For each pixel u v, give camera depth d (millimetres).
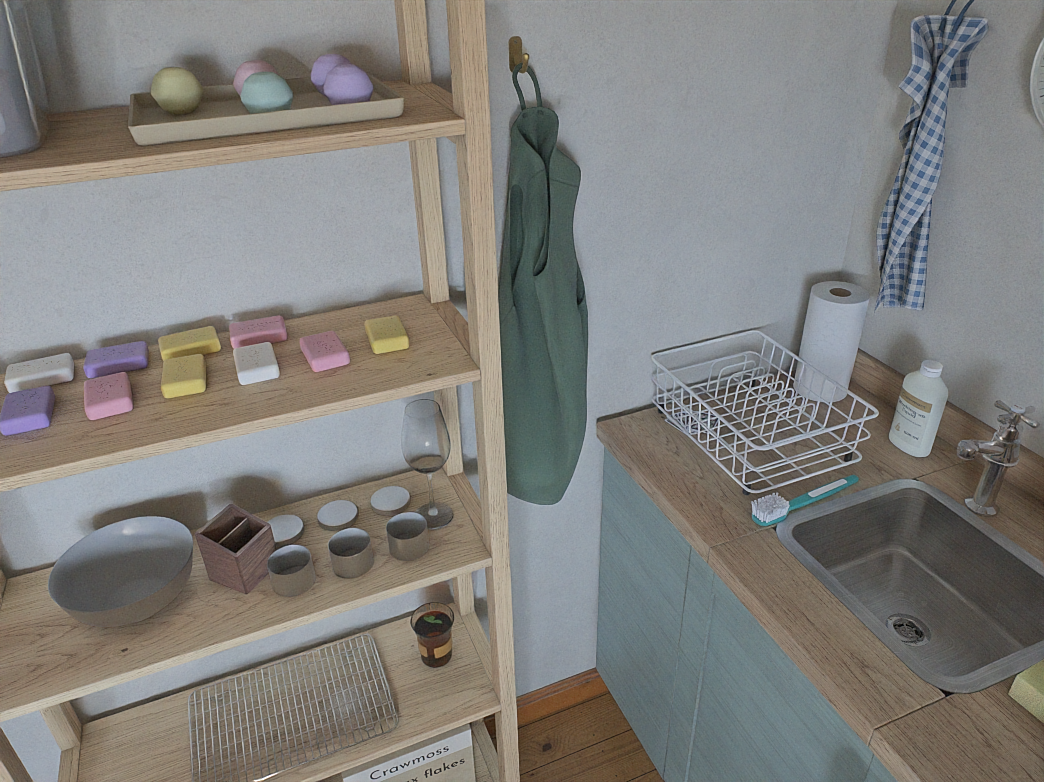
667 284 1523
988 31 1272
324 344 1109
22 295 1088
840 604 1167
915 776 939
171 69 921
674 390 1670
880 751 988
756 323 1669
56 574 1160
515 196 1268
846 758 1105
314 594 1212
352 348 1143
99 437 964
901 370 1597
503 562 1286
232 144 828
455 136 952
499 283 1309
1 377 1098
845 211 1612
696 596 1400
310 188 1169
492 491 1200
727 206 1488
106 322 1148
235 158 828
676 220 1457
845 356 1580
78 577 1200
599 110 1290
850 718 1030
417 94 1030
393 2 1091
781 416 1596
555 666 1978
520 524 1684
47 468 913
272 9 1038
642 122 1331
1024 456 1360
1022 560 1234
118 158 790
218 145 826
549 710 2029
